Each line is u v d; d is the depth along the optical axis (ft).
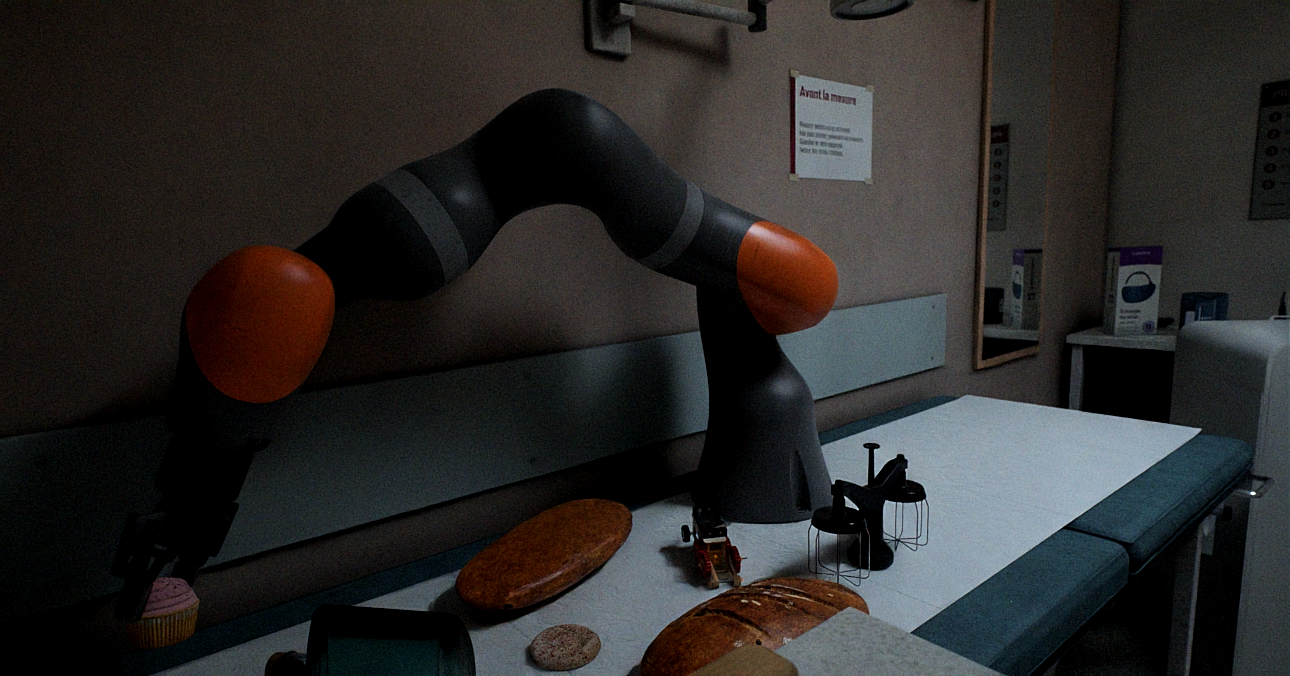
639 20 3.892
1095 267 8.433
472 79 3.326
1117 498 3.613
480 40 3.330
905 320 5.842
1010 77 6.512
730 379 3.598
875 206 5.475
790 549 3.179
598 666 2.362
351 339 3.102
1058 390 8.111
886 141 5.478
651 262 3.174
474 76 3.330
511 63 3.441
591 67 3.730
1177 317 8.111
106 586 2.606
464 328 3.431
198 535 2.309
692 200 3.075
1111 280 7.553
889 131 5.489
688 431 4.402
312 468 3.018
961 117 6.144
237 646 2.587
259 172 2.812
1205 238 7.809
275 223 2.866
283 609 2.847
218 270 2.139
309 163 2.922
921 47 5.647
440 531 3.463
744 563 3.062
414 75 3.154
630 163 2.694
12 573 2.435
